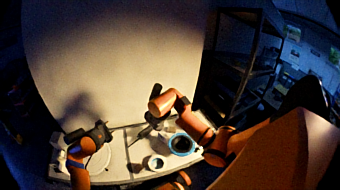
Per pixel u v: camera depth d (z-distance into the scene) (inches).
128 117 30.03
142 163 20.56
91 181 13.45
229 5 29.86
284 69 125.37
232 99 34.21
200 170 38.03
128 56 21.27
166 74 27.15
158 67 25.30
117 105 26.47
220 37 36.73
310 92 2.29
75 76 18.18
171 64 26.15
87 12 13.07
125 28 17.98
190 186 31.51
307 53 67.11
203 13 21.47
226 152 9.22
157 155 22.03
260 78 74.30
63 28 12.11
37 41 9.50
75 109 21.77
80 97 21.00
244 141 7.56
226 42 38.99
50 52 12.68
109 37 17.65
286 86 117.54
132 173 17.97
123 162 19.98
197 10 20.64
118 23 16.91
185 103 14.29
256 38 19.92
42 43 10.57
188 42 24.54
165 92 14.91
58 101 18.39
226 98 37.63
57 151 15.79
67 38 13.60
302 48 75.61
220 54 41.21
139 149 23.80
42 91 14.78
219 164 9.09
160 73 26.37
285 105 4.45
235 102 30.86
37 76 12.61
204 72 43.07
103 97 23.71
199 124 12.58
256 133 3.07
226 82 47.27
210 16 30.55
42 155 22.91
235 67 30.10
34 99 49.84
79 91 20.21
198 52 27.08
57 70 15.32
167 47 23.42
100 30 16.16
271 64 74.04
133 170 18.67
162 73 26.57
